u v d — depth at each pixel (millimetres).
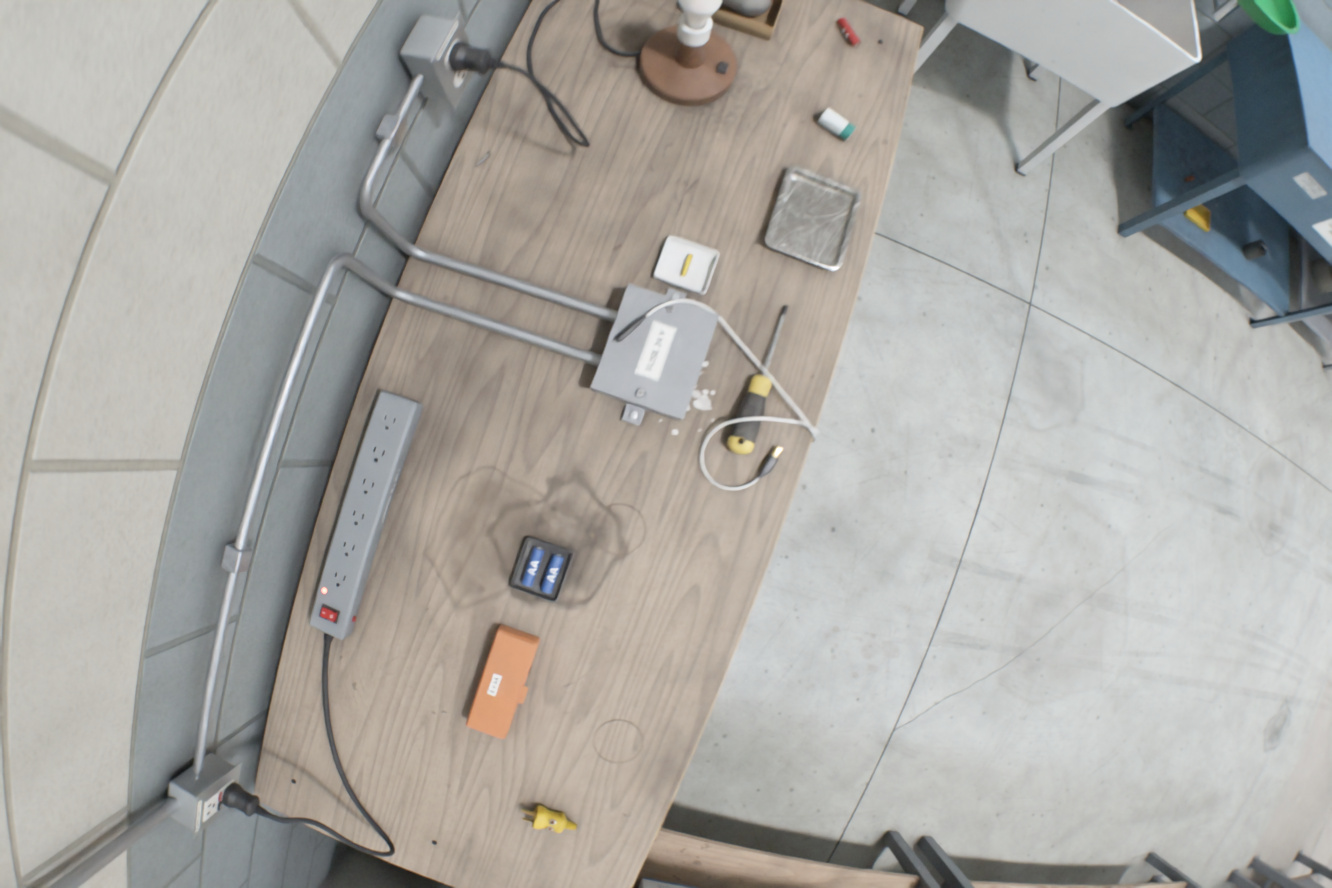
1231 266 1597
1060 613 1754
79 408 384
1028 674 1748
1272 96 1011
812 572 1756
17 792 342
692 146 880
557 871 843
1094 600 1756
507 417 866
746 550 861
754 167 879
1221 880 1710
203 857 728
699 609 858
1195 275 1797
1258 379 1786
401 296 849
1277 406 1784
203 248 475
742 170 879
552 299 855
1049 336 1783
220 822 777
